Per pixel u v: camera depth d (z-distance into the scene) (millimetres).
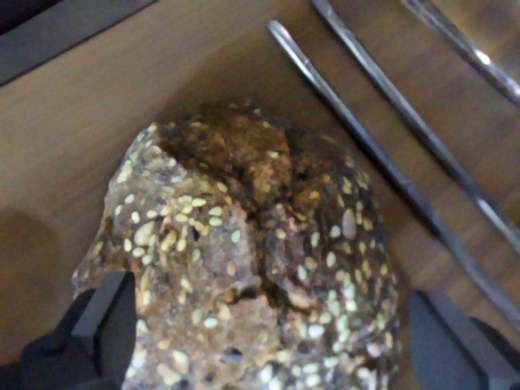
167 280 166
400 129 240
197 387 162
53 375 100
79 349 108
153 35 231
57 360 105
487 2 275
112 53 223
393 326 177
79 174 203
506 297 216
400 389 201
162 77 224
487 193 231
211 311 163
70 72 217
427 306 126
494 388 102
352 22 255
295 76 238
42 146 204
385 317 172
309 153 187
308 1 254
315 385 161
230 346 160
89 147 207
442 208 230
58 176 201
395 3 264
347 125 231
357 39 245
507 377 101
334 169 187
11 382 108
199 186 176
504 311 217
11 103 207
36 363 104
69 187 200
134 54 225
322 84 233
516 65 265
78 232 195
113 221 192
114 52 224
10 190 196
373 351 169
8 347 179
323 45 247
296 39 245
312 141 198
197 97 225
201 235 170
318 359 161
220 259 166
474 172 239
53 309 185
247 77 233
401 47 256
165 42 231
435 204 230
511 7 277
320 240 168
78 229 196
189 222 171
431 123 244
